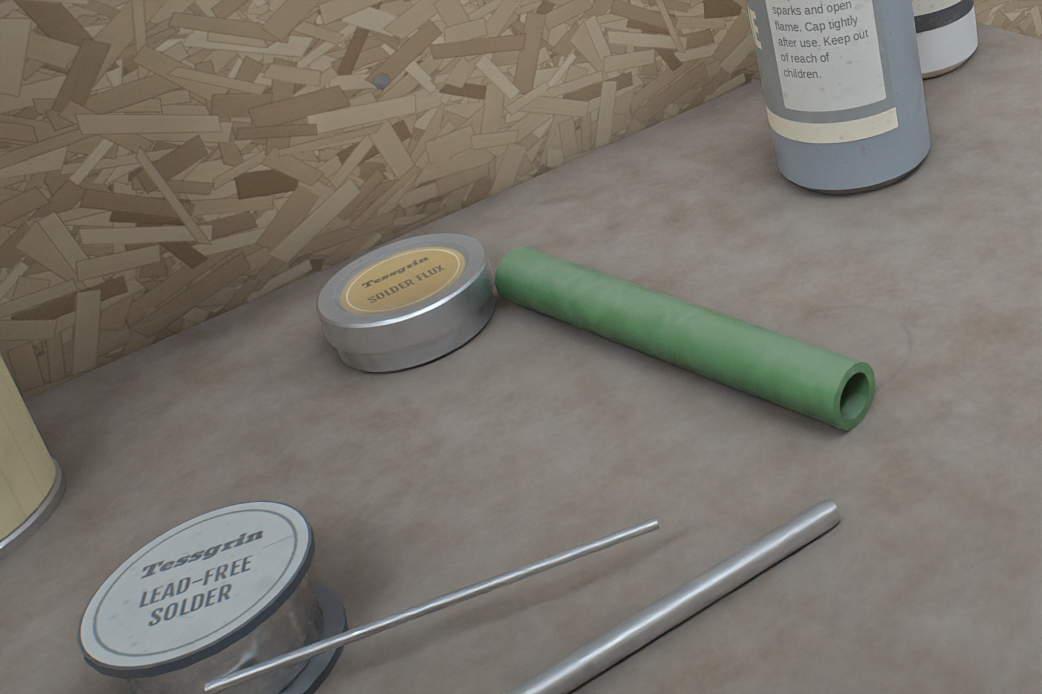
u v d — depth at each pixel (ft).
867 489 1.239
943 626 1.071
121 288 1.647
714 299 1.599
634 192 1.909
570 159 2.056
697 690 1.042
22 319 1.578
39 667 1.160
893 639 1.065
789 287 1.603
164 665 1.000
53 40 1.538
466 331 1.569
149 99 1.622
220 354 1.628
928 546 1.158
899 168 1.806
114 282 1.640
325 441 1.425
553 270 1.576
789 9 1.692
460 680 1.083
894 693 1.014
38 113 1.543
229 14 1.665
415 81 1.854
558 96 2.017
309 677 1.095
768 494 1.251
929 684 1.018
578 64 2.029
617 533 1.142
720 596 1.123
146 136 1.629
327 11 1.749
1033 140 1.900
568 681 1.044
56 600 1.240
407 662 1.109
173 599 1.065
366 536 1.269
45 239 1.577
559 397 1.446
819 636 1.078
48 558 1.300
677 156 2.009
